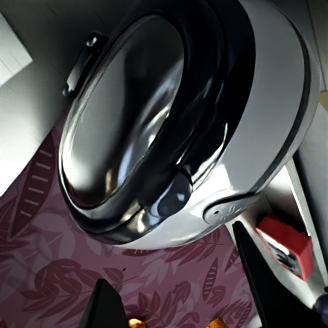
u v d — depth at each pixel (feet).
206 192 0.572
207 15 0.481
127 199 0.606
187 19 0.496
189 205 0.589
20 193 0.895
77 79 0.717
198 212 0.611
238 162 0.543
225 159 0.530
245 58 0.471
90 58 0.684
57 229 1.014
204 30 0.479
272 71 0.494
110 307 0.369
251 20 0.483
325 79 0.868
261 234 1.745
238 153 0.530
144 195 0.584
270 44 0.492
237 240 0.313
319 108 0.993
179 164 0.542
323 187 1.386
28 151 0.871
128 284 1.310
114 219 0.643
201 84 0.485
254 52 0.474
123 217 0.629
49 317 1.128
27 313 1.064
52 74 0.832
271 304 0.234
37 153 0.883
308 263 1.700
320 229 1.803
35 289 1.047
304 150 1.263
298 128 0.581
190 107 0.499
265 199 1.707
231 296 1.901
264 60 0.485
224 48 0.477
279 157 0.596
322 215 1.629
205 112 0.494
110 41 0.634
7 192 0.872
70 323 1.200
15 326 1.053
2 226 0.898
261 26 0.490
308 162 1.314
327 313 2.103
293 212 1.571
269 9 0.534
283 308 0.226
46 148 0.893
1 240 0.911
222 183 0.565
